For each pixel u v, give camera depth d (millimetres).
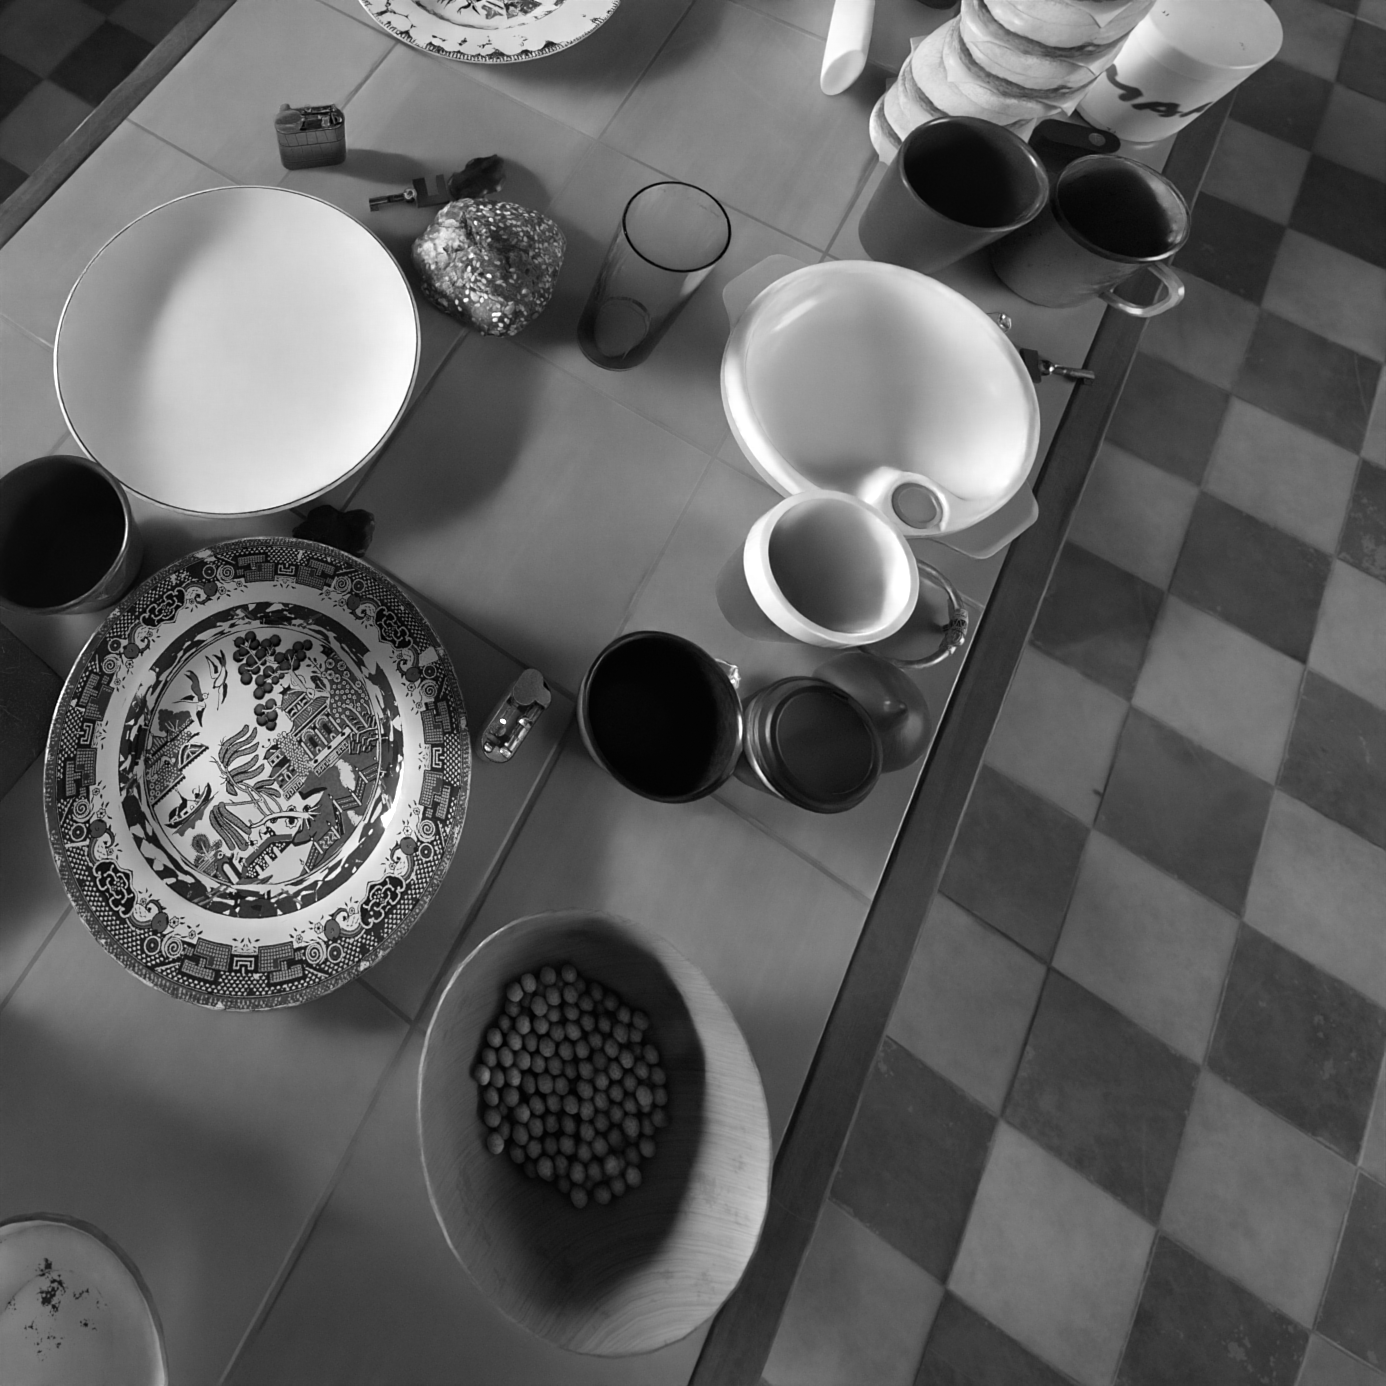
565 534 632
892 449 635
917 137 661
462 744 558
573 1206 477
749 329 639
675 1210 465
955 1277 1142
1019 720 1393
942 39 684
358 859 545
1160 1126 1198
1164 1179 1176
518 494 644
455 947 536
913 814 561
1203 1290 1131
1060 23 564
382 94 790
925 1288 1138
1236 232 1725
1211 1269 1138
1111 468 1547
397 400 650
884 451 635
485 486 647
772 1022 521
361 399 663
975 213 693
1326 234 1720
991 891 1305
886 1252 1152
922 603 611
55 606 532
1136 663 1423
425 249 705
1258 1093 1209
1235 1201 1165
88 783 557
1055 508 635
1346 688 1407
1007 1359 1110
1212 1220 1158
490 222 688
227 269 713
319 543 609
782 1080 510
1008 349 630
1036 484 643
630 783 494
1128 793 1352
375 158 763
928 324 663
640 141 765
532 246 683
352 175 756
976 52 633
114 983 533
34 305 711
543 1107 490
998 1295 1134
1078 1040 1235
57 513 619
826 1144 499
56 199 751
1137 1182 1175
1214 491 1529
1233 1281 1134
